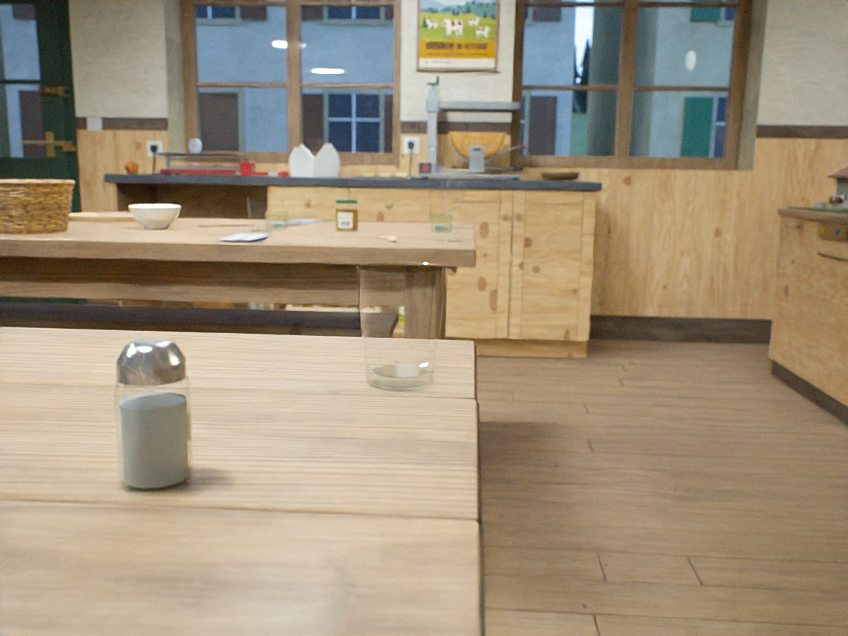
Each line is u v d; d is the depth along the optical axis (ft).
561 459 8.542
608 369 12.511
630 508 7.318
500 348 13.326
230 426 1.753
